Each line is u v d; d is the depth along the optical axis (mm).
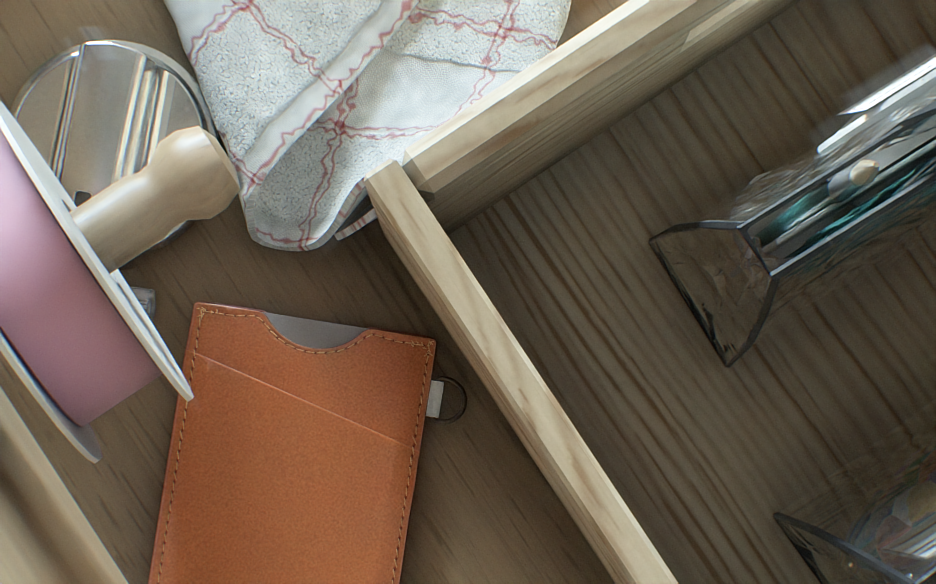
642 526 664
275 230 669
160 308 677
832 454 665
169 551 665
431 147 549
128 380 486
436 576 673
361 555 665
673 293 668
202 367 668
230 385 667
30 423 675
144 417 675
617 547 544
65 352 472
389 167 548
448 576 673
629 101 636
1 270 466
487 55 674
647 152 670
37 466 546
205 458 666
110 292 462
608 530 544
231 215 678
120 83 642
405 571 673
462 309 547
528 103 549
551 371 667
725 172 670
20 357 470
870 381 667
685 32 566
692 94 671
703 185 670
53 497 541
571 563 673
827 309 668
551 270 668
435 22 678
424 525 673
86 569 523
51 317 468
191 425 667
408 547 673
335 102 678
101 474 674
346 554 664
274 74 666
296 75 668
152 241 493
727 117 671
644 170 670
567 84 549
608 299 668
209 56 662
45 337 469
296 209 671
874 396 666
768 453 665
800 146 670
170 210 491
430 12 678
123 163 642
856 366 667
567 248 669
